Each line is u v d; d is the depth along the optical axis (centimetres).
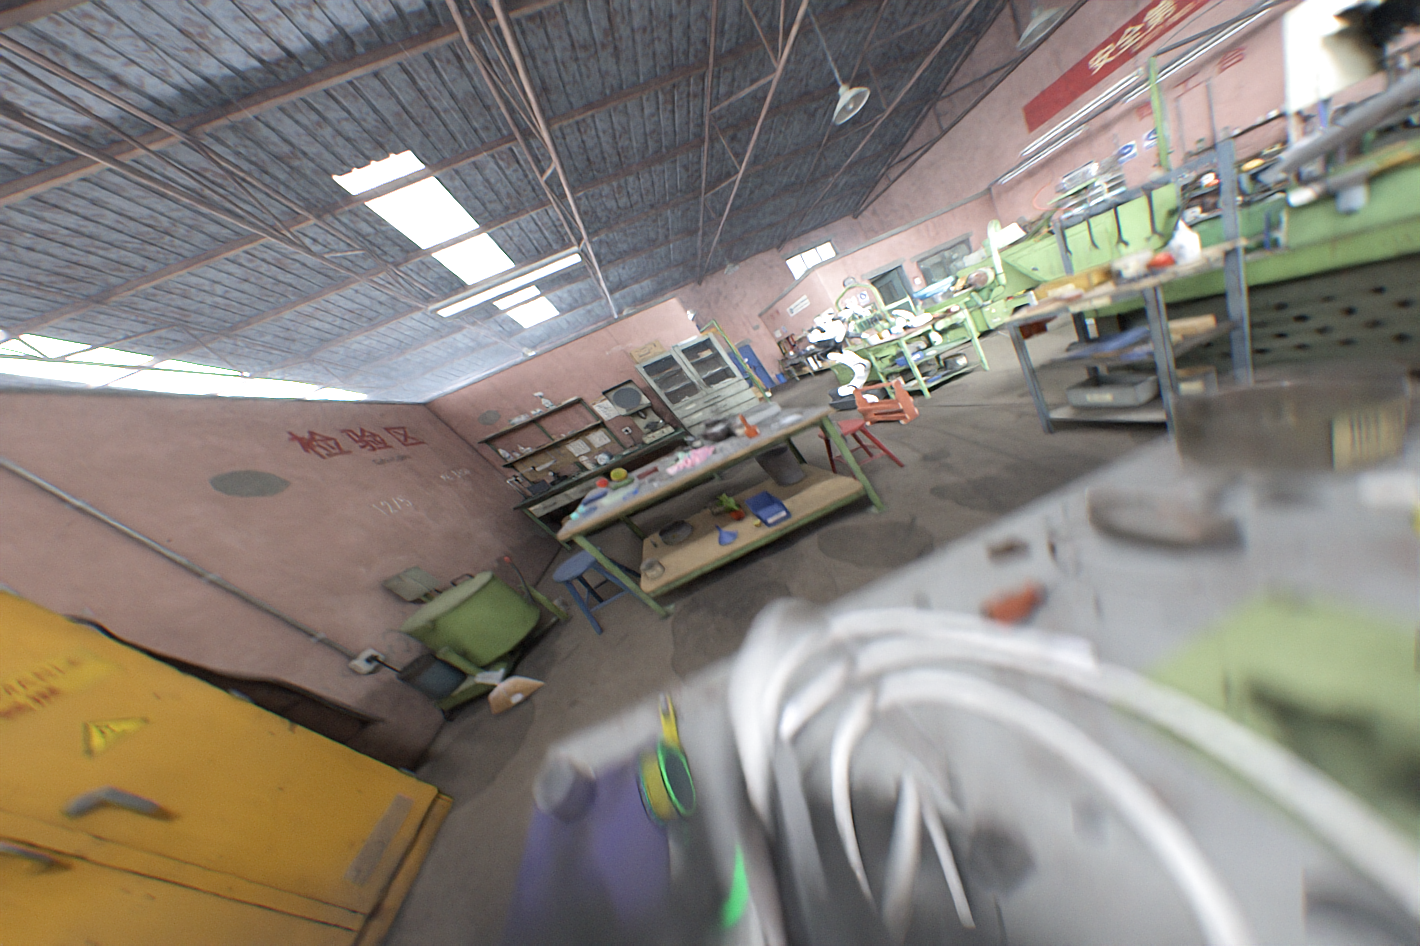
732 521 179.7
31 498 101.3
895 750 26.0
